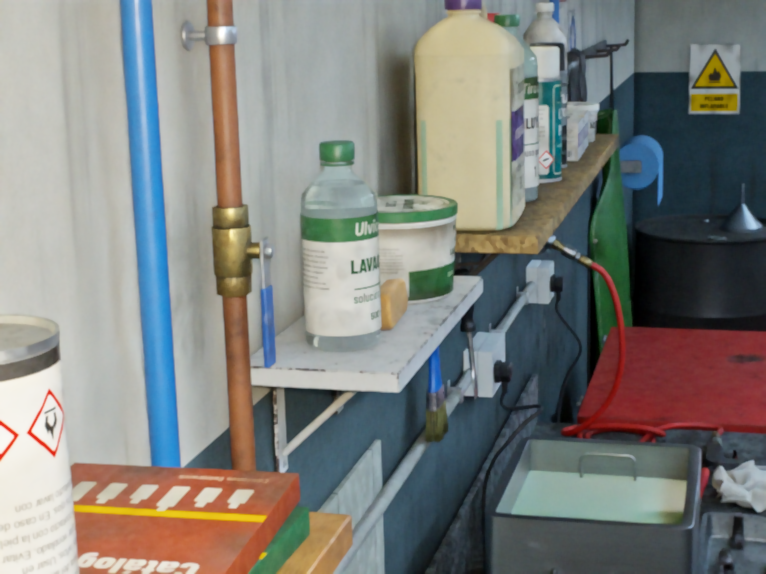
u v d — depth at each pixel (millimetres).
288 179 1359
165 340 946
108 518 786
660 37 5492
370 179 1659
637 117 5585
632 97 5504
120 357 1000
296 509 841
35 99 868
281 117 1333
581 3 3718
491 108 1639
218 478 846
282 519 816
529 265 2898
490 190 1661
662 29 5483
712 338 3633
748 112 5469
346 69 1545
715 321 5071
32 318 570
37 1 867
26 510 535
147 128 912
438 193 1674
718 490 2506
